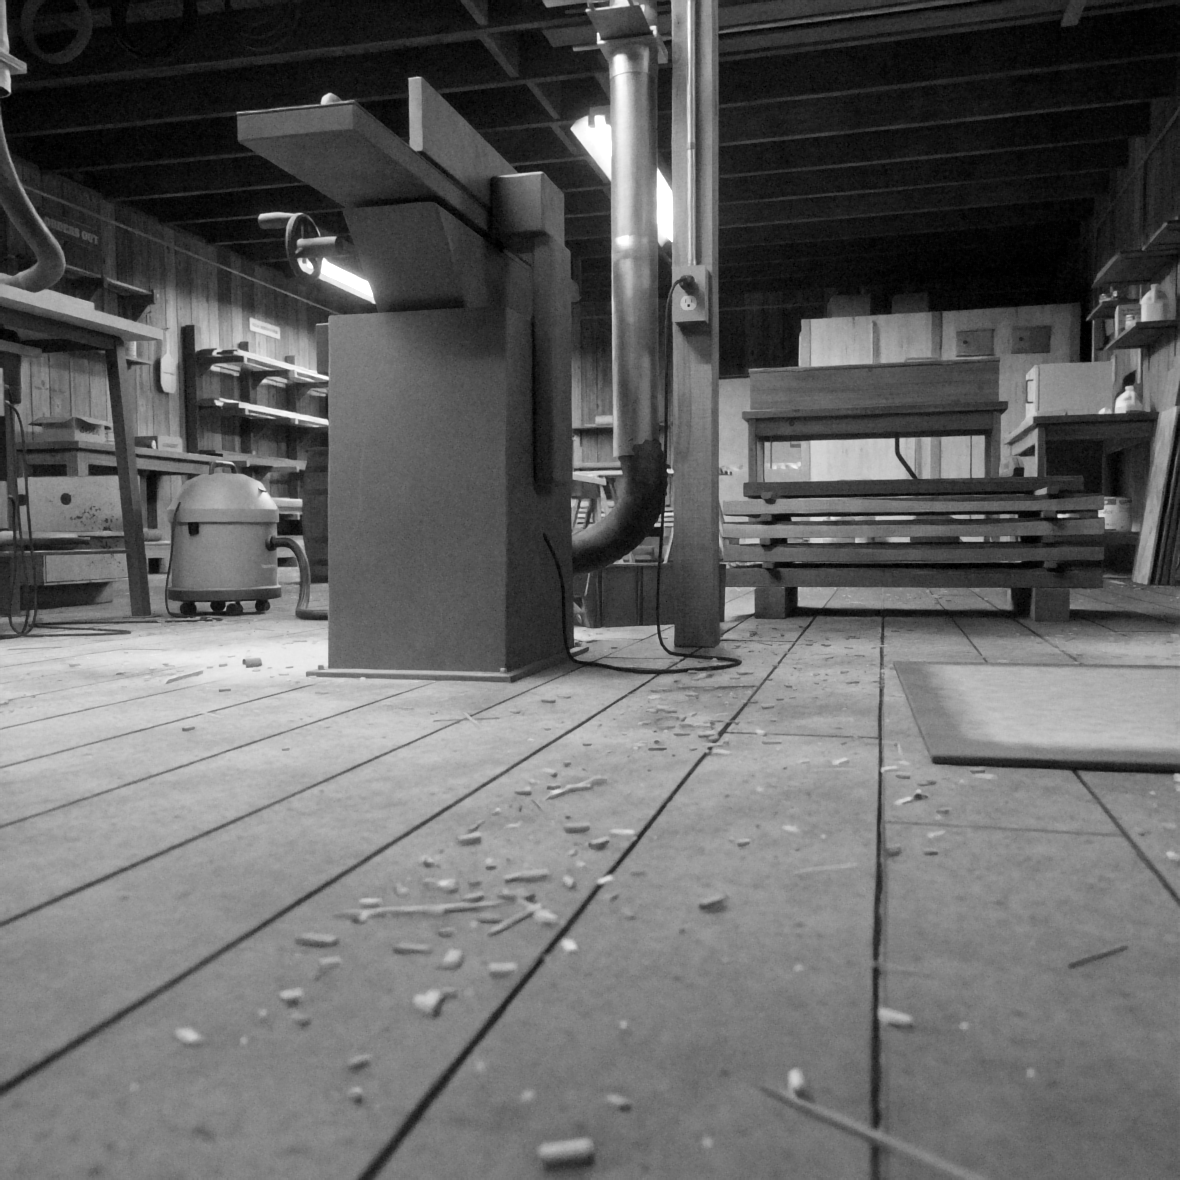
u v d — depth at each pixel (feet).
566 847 2.938
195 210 27.743
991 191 26.956
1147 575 16.828
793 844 2.948
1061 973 2.080
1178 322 19.901
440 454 6.466
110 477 14.509
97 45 19.110
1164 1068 1.718
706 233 7.919
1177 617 10.551
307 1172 1.458
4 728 4.927
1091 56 19.008
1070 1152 1.488
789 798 3.459
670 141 22.795
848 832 3.063
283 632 9.707
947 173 25.295
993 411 18.851
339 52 20.052
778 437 21.198
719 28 17.581
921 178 25.435
